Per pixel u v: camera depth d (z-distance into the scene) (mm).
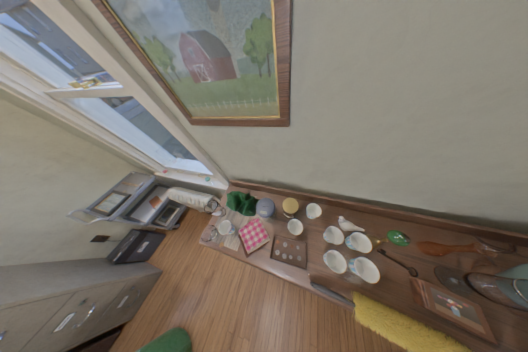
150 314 1281
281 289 1191
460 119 277
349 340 973
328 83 279
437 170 390
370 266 491
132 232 1467
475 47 204
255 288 1230
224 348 1060
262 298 1180
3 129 930
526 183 360
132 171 1464
